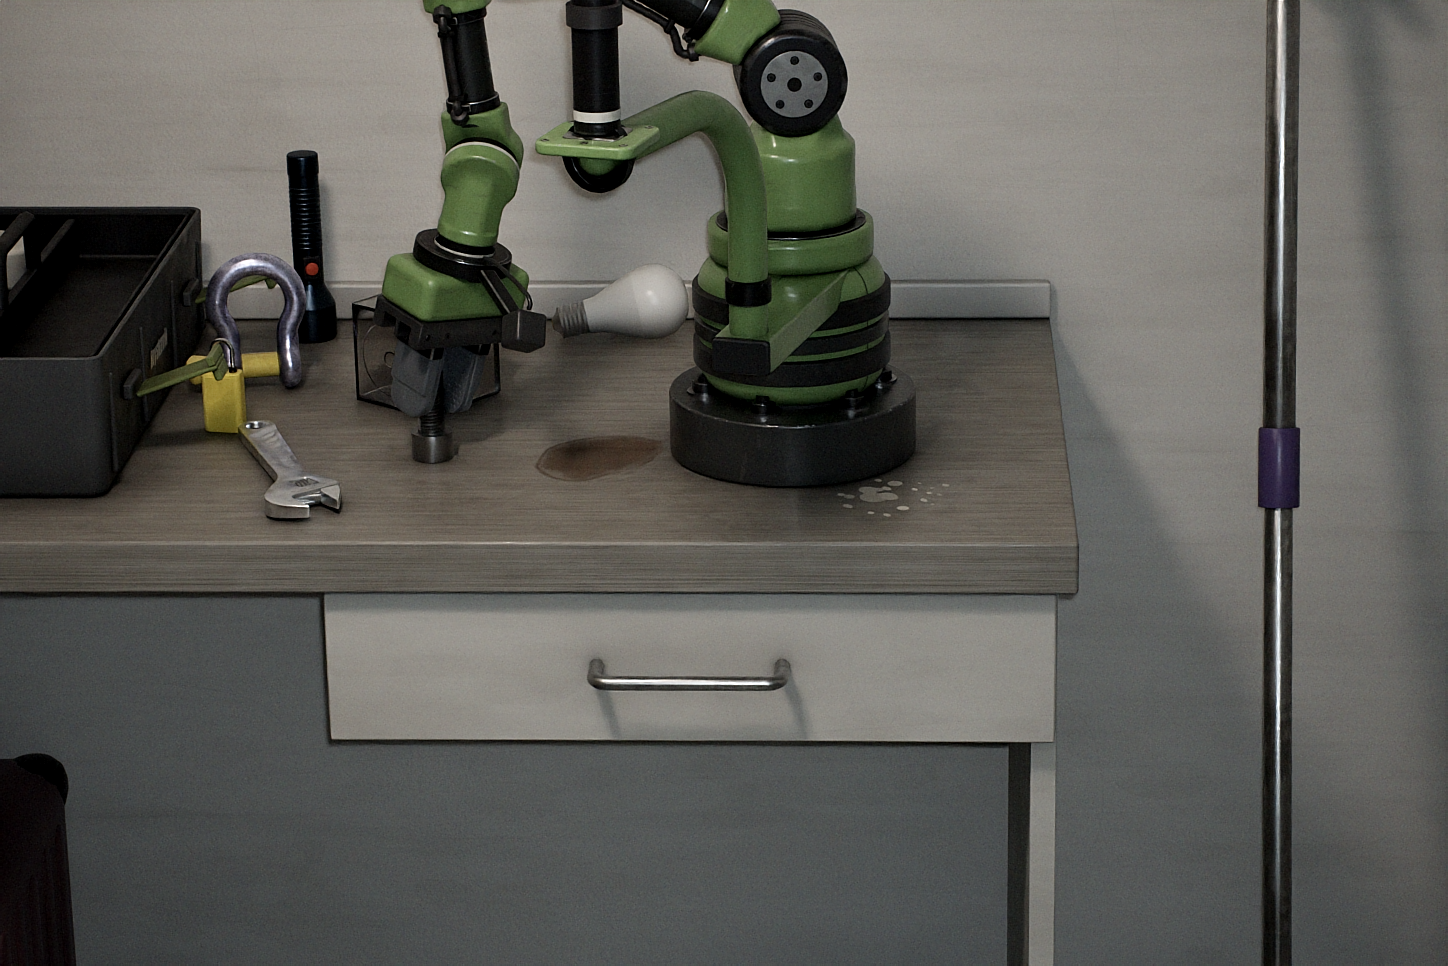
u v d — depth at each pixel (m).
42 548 2.522
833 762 3.127
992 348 2.900
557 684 2.552
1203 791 3.120
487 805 3.155
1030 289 2.963
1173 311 2.980
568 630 2.538
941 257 2.974
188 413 2.778
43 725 3.148
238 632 3.111
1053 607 2.516
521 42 2.931
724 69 2.930
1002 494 2.580
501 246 2.633
